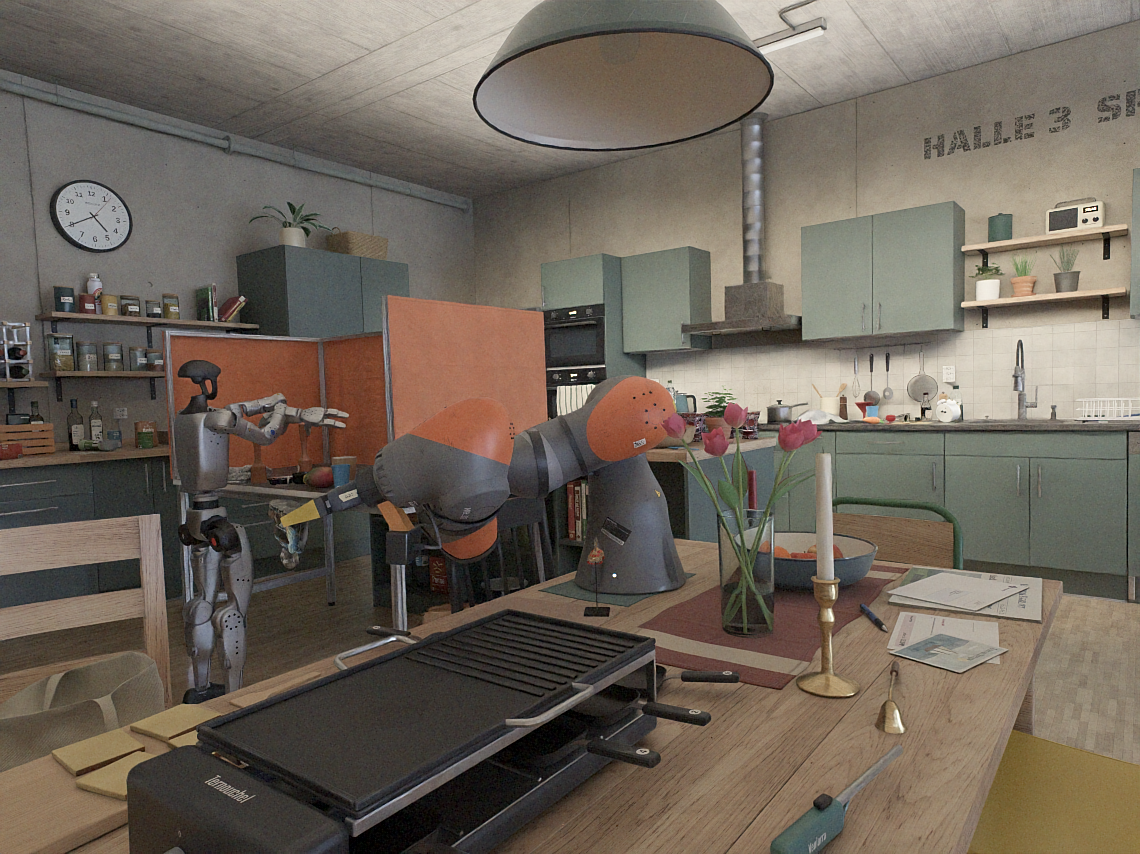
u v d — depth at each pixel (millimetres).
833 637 1224
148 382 4851
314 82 4482
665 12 867
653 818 724
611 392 1514
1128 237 4188
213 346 3729
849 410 5128
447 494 1032
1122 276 4212
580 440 1479
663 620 1332
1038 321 4455
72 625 1343
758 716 939
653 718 877
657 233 5964
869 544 1546
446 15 3746
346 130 5277
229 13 3690
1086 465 3861
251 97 4683
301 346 4117
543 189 6638
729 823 713
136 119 4693
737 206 5542
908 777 788
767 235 5416
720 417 3306
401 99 4760
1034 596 1410
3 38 3919
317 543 5148
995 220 4409
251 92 4609
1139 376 4185
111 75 4352
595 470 1585
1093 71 4243
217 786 597
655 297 5608
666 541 1559
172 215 4968
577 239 6445
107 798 768
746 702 981
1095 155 4255
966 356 4682
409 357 2617
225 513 2827
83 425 4563
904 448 4376
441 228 6856
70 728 1123
